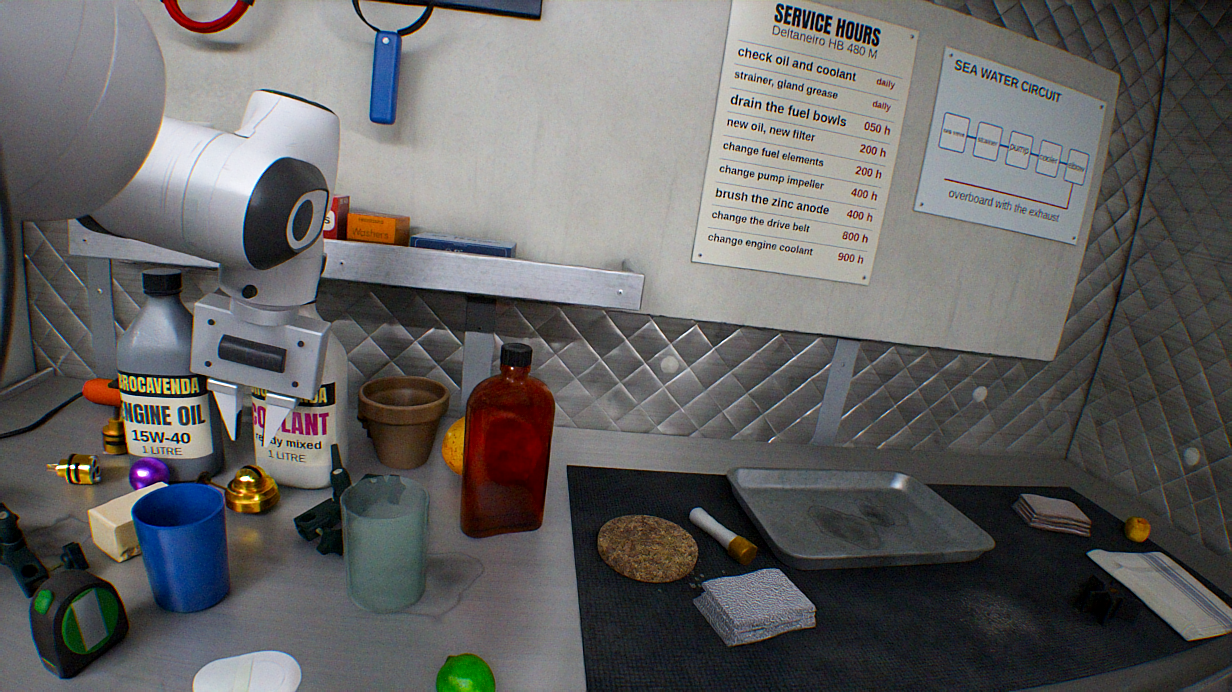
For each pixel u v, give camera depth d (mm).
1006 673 492
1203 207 822
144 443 593
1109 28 857
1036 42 837
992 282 948
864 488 841
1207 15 762
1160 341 905
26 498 519
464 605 517
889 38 811
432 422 725
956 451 1057
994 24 823
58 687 329
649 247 864
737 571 620
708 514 730
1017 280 953
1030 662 507
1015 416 1053
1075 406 1068
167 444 600
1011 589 629
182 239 375
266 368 525
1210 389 798
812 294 915
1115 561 678
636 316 908
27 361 788
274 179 380
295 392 548
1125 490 946
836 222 883
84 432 676
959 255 926
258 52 722
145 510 441
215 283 817
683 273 881
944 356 995
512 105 785
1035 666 501
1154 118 914
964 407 1031
